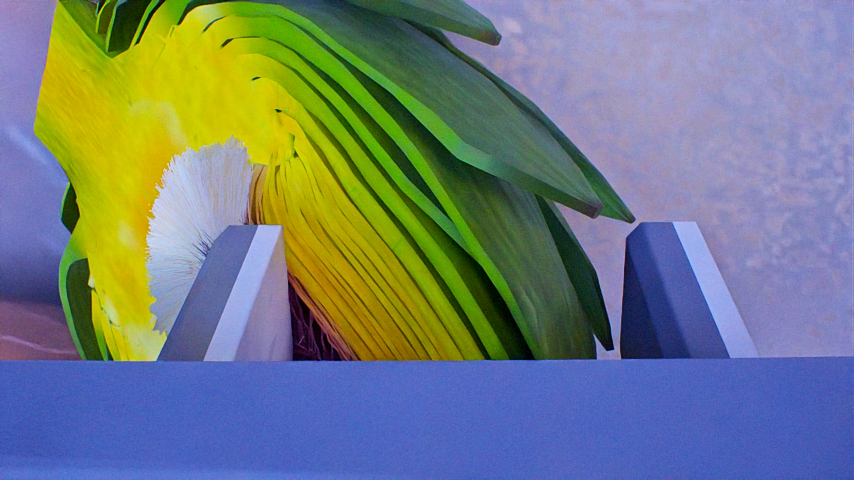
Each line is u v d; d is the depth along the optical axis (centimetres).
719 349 13.6
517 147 15.0
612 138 20.8
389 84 15.2
